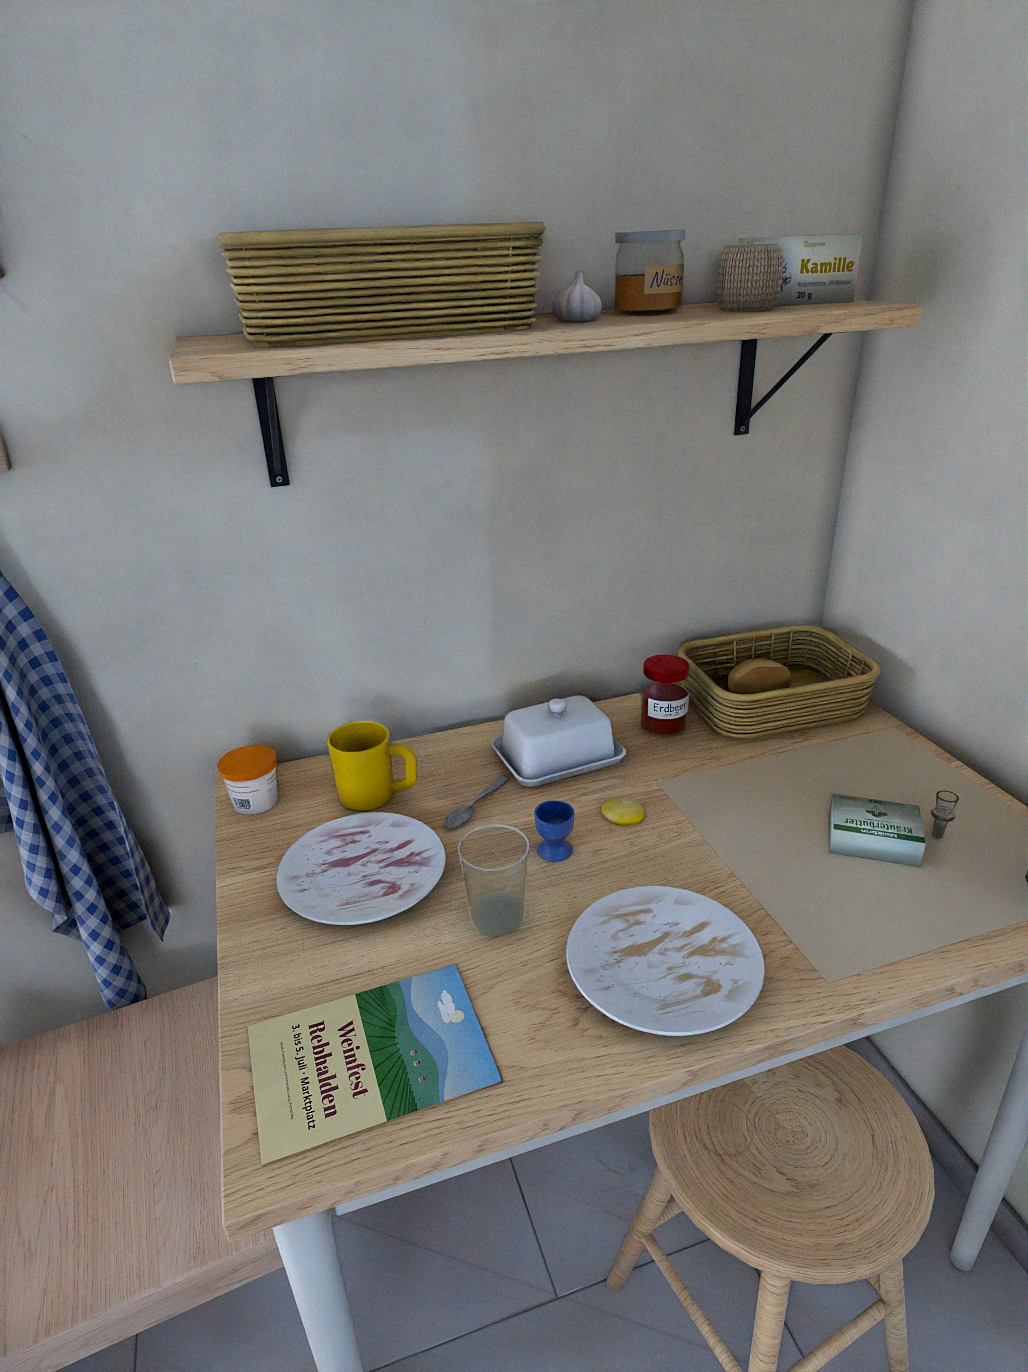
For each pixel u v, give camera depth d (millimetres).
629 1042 782
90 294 934
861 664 1287
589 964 850
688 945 876
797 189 1130
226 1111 734
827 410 1294
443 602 1232
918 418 1186
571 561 1269
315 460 1087
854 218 1173
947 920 904
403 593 1206
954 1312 1223
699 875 982
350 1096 739
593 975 837
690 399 1214
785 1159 974
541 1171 1430
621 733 1269
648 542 1296
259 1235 920
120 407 991
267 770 1095
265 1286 1286
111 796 1176
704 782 1147
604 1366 1180
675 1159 979
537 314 1083
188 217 931
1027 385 1015
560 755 1157
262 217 953
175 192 917
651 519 1280
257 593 1139
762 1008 811
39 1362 863
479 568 1226
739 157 1088
